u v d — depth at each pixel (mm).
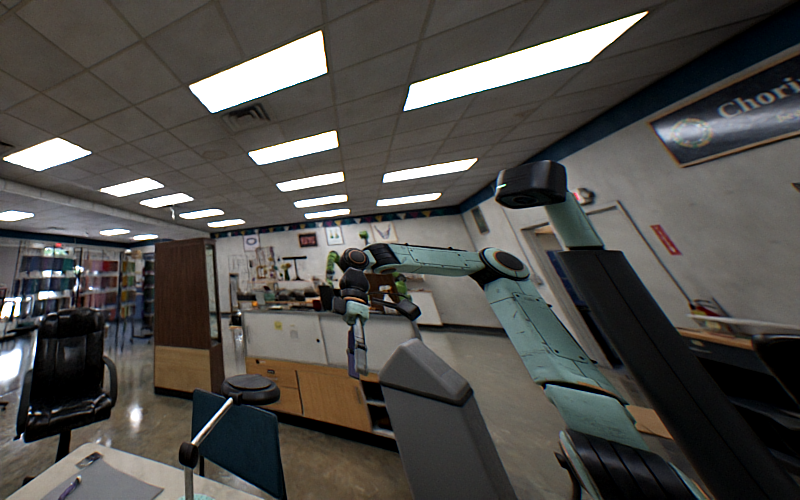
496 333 7115
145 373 4294
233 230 11069
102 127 3386
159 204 6929
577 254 526
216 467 2186
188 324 3524
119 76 2565
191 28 2114
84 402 1953
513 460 2413
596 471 440
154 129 3469
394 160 4769
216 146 3978
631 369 493
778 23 2535
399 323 2509
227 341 6140
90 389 2238
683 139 3080
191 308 3557
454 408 1718
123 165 4505
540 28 2380
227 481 2050
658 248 3548
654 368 476
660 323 480
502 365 4692
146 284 6859
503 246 6395
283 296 4969
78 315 2485
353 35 2256
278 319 2946
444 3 2077
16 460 2468
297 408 2695
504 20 2268
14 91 2735
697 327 3958
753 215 2853
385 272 610
